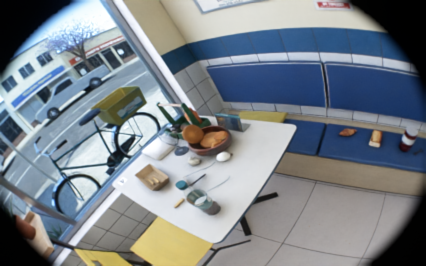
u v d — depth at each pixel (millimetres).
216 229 593
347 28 645
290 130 854
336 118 1251
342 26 653
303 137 1159
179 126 1041
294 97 1249
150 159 1028
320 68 945
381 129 994
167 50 1207
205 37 1192
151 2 940
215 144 839
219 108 1782
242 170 770
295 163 1236
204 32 1152
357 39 668
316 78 1022
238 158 829
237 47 1162
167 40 1177
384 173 826
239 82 1382
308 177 1299
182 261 752
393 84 704
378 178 888
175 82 1355
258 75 1240
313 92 1126
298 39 893
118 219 1155
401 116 816
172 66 1278
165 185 839
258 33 986
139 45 1114
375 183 937
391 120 942
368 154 864
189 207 704
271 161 756
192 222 644
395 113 837
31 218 633
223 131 866
